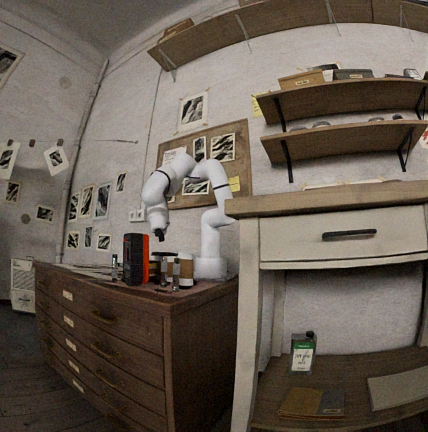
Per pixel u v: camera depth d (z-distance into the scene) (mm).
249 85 1277
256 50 1310
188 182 1338
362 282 774
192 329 464
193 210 1300
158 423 354
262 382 599
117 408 432
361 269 789
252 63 1303
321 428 286
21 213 1712
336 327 785
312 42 1086
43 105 1884
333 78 800
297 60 1127
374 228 350
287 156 990
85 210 1960
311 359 616
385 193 317
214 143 1300
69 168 2220
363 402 327
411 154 718
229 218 779
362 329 718
